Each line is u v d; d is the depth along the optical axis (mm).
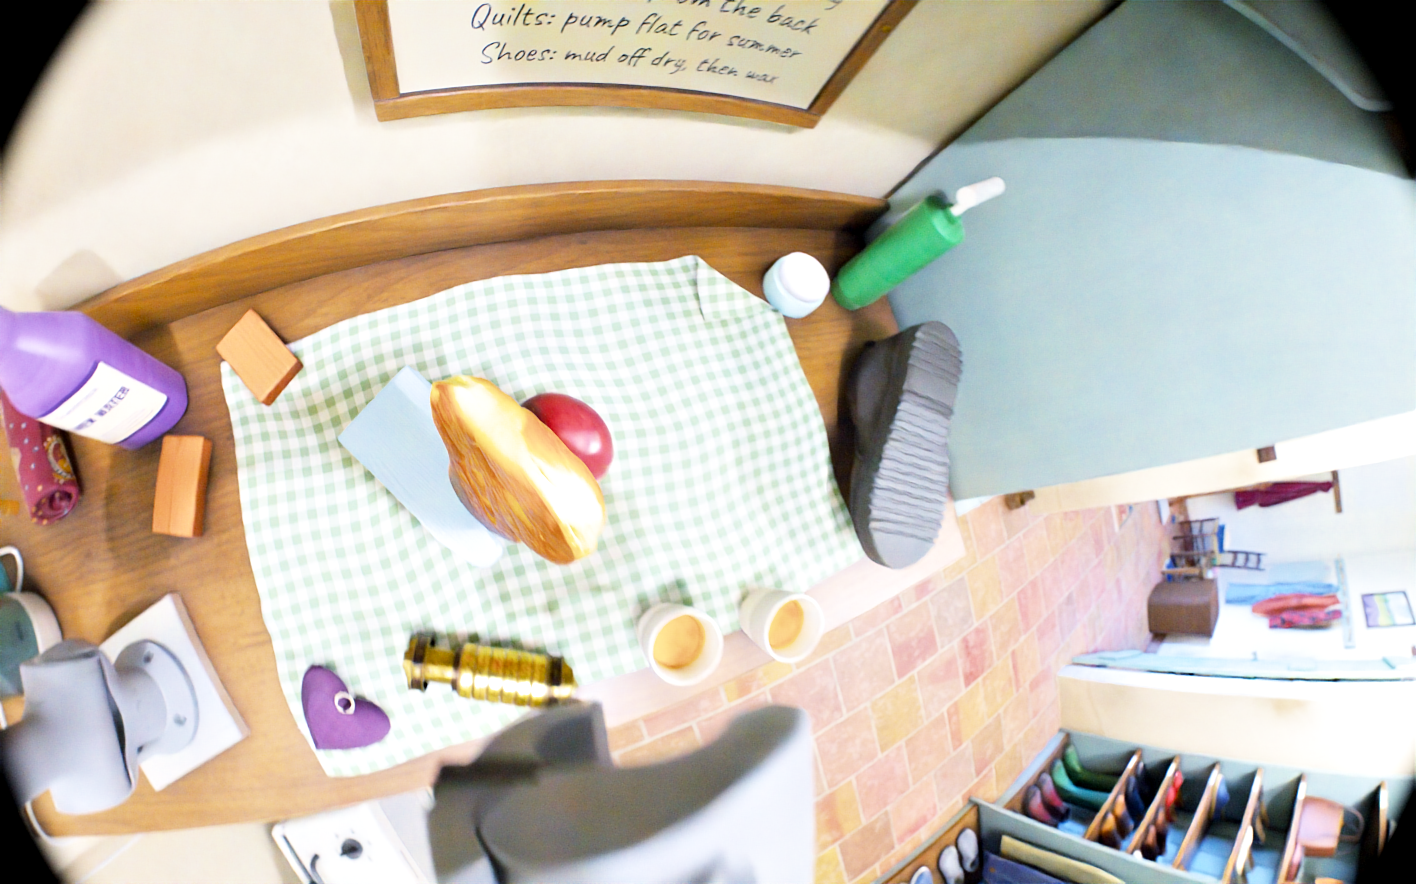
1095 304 358
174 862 253
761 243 541
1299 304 179
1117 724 1646
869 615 1556
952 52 310
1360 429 625
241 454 287
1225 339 248
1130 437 356
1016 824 1365
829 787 1379
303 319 327
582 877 62
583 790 90
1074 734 1856
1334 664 841
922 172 494
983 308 483
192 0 81
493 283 405
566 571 387
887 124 419
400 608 328
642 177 432
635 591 409
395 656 317
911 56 316
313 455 316
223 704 232
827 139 434
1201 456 290
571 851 67
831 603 487
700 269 471
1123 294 328
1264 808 805
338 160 256
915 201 520
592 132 347
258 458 294
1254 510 2599
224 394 286
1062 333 401
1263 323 212
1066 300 386
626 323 452
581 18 221
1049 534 2118
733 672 431
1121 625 2419
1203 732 1208
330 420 328
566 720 140
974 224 457
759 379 499
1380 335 119
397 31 176
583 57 256
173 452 245
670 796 88
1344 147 100
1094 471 400
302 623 288
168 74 107
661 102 317
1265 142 158
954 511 588
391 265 368
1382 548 1389
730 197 462
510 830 72
